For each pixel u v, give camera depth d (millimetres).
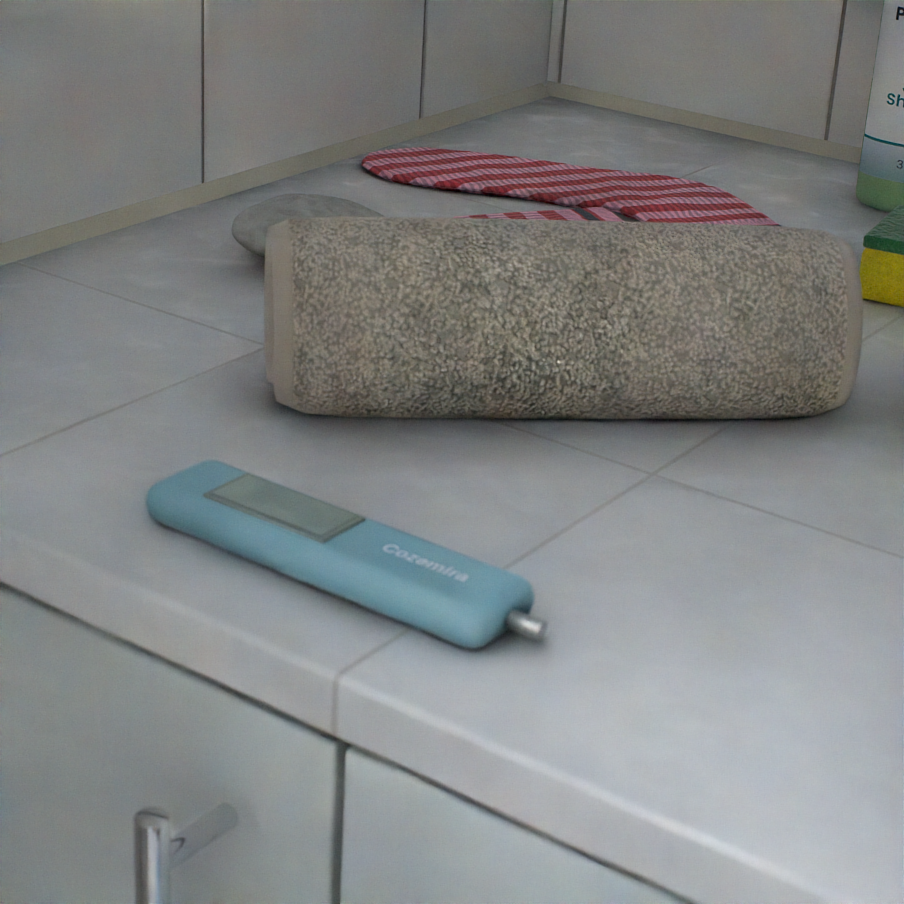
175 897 683
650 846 536
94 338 842
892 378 849
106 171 976
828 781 552
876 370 857
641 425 785
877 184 1080
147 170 1001
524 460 747
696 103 1243
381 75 1147
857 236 1041
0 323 852
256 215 915
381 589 620
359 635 615
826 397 783
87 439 743
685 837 528
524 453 753
